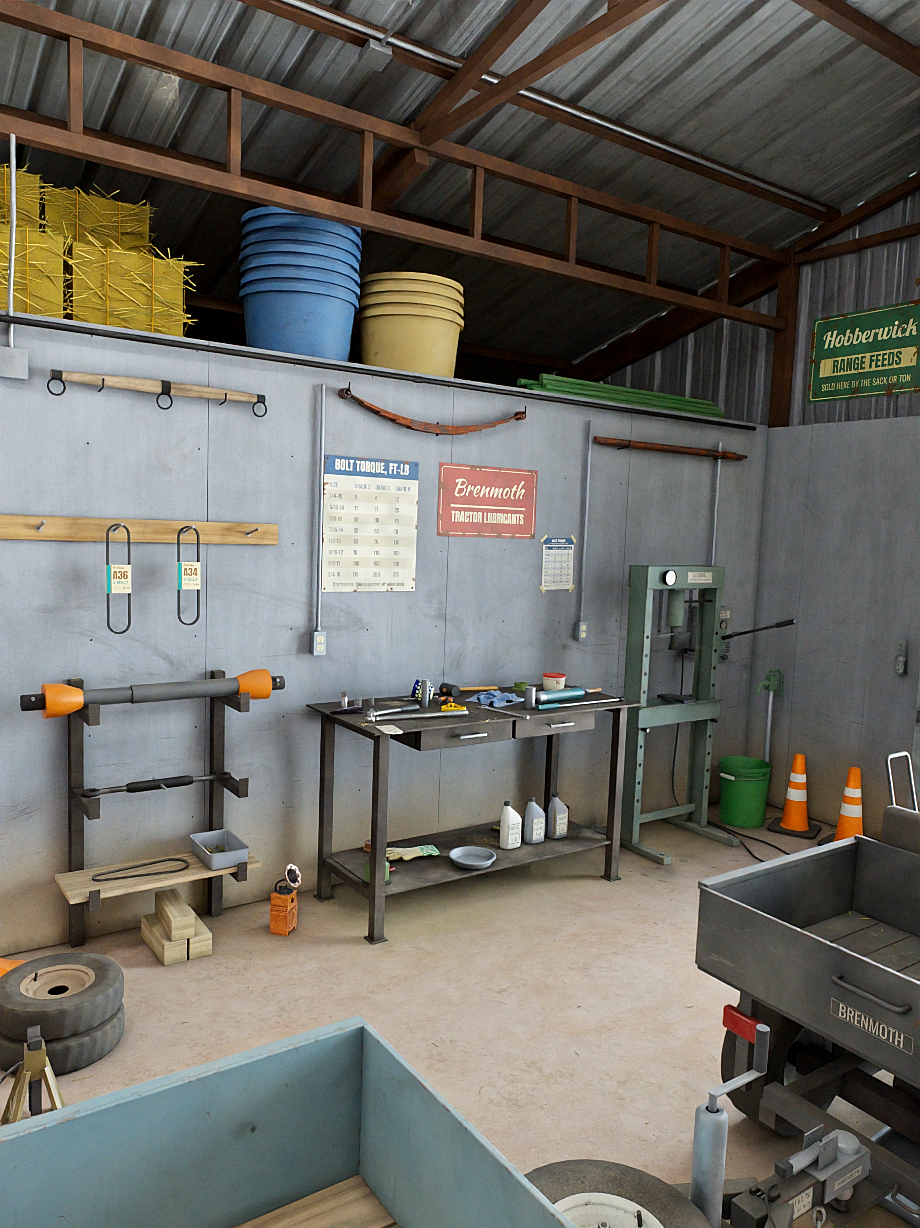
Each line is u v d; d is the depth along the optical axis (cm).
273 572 394.9
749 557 578.6
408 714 394.4
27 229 341.7
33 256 344.8
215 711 381.2
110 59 364.5
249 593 389.7
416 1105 161.4
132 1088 155.3
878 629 518.1
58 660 348.4
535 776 493.9
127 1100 152.2
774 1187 183.4
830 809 546.2
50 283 349.3
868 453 520.5
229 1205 165.0
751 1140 258.6
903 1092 241.7
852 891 279.8
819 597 548.9
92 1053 280.5
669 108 431.1
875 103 443.3
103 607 355.9
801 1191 184.7
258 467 386.2
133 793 370.1
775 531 573.6
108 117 402.3
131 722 366.7
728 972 231.6
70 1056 275.7
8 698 339.7
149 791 373.7
